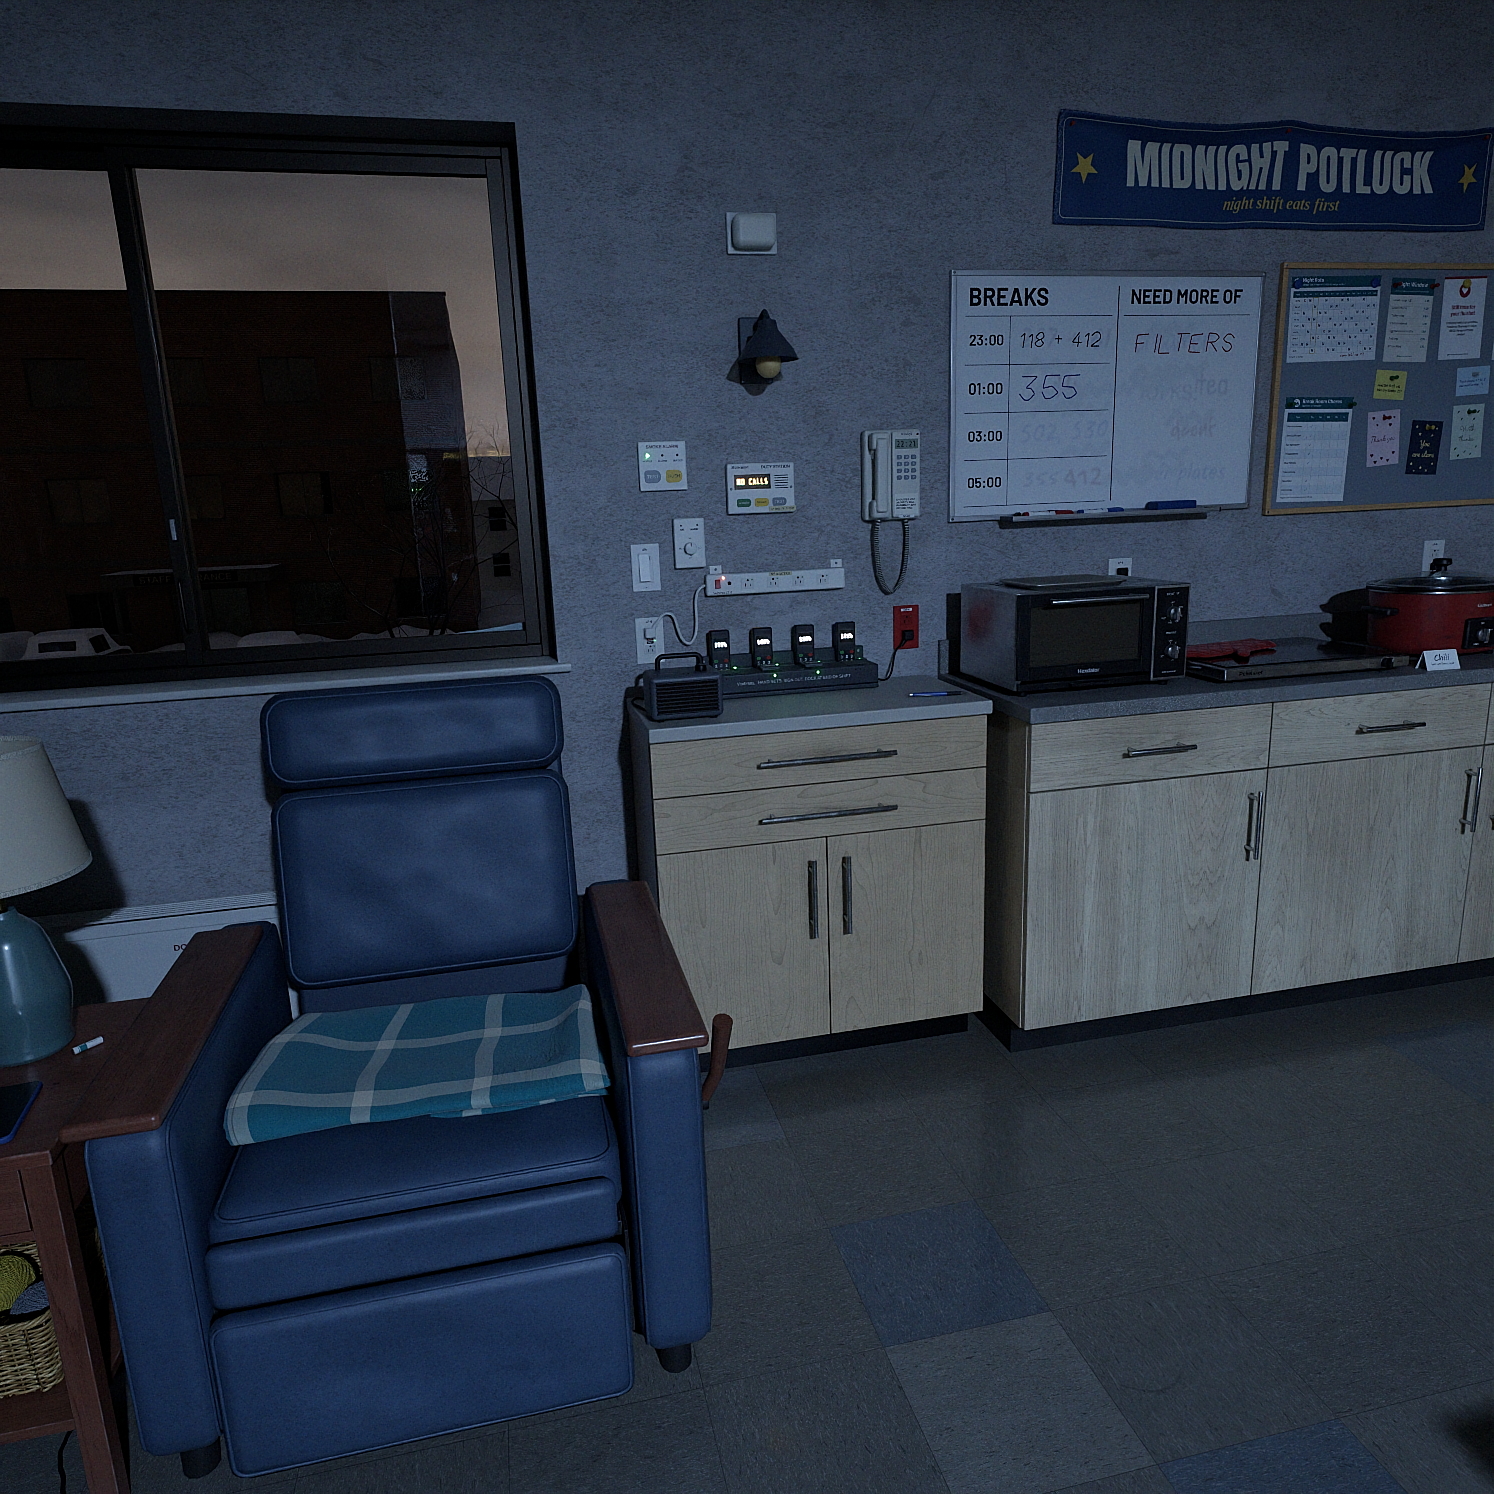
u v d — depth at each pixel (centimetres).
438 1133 161.4
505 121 233.0
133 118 223.5
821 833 245.4
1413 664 270.0
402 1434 151.0
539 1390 153.8
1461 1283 185.5
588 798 270.1
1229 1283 187.3
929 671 283.8
